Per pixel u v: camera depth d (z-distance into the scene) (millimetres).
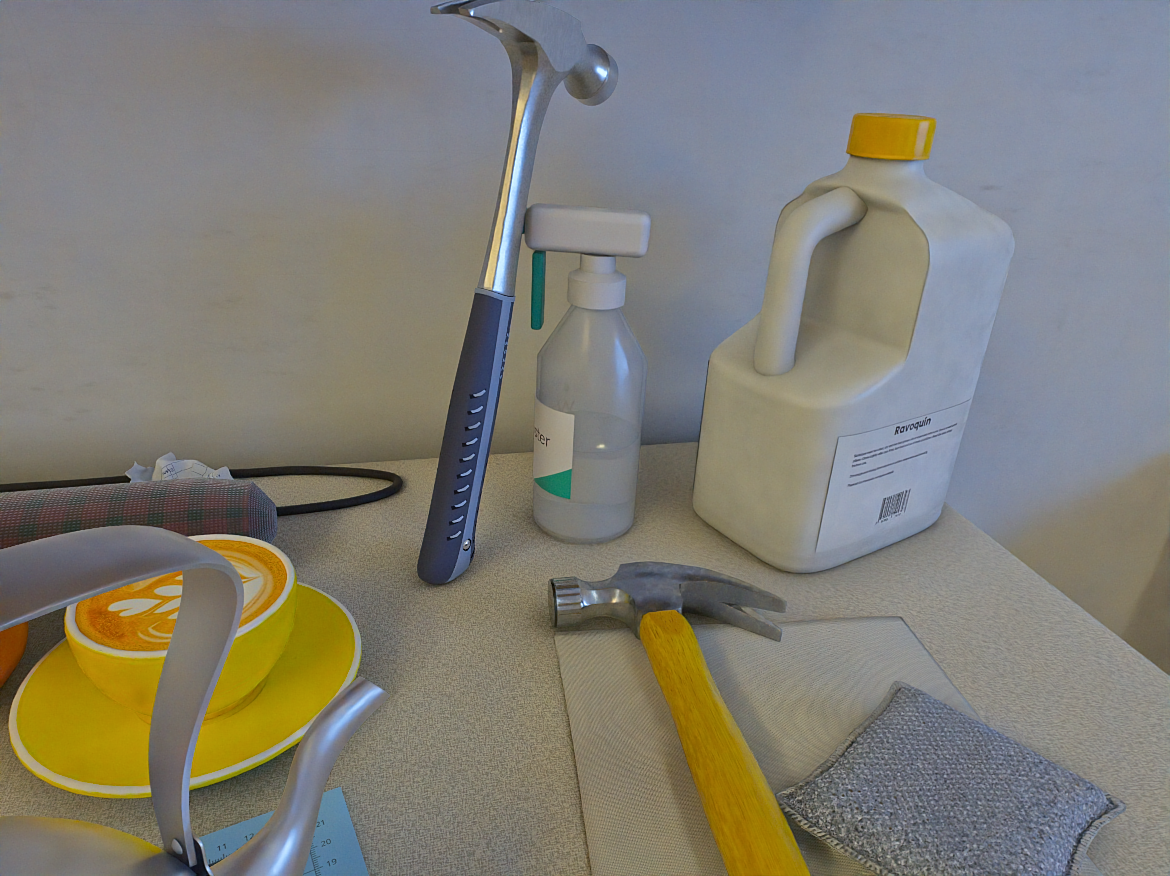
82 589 168
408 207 602
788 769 384
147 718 385
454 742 390
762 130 641
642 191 638
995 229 497
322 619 441
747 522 539
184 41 528
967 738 375
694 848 343
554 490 538
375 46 554
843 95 644
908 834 328
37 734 361
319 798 269
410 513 576
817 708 421
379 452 678
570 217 484
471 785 369
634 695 421
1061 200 732
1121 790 388
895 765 358
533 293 509
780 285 482
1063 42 670
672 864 336
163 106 540
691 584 472
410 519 569
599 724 402
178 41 527
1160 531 949
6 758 372
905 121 469
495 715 407
